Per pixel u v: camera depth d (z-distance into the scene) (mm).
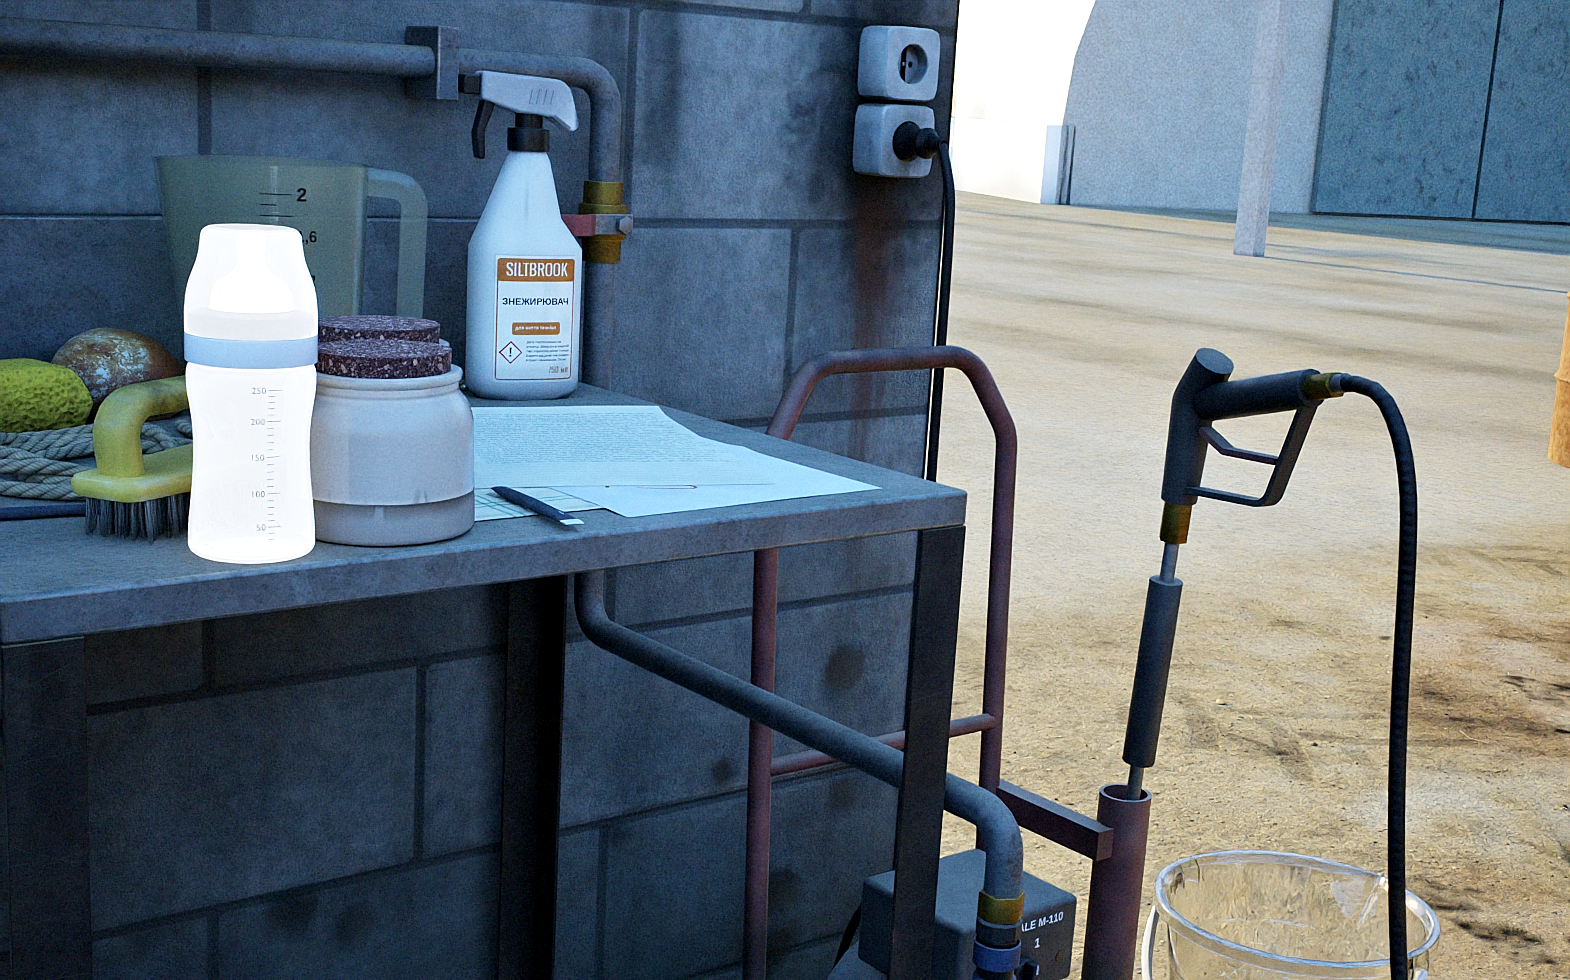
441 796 1779
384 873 1762
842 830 2113
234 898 1670
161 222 1474
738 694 1593
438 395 1070
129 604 963
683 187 1809
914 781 1343
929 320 2039
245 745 1645
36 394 1292
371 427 1046
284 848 1689
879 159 1894
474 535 1105
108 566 991
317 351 1021
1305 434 1639
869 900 1794
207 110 1515
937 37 1907
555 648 1764
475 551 1082
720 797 1997
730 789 2000
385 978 1783
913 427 2056
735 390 1895
